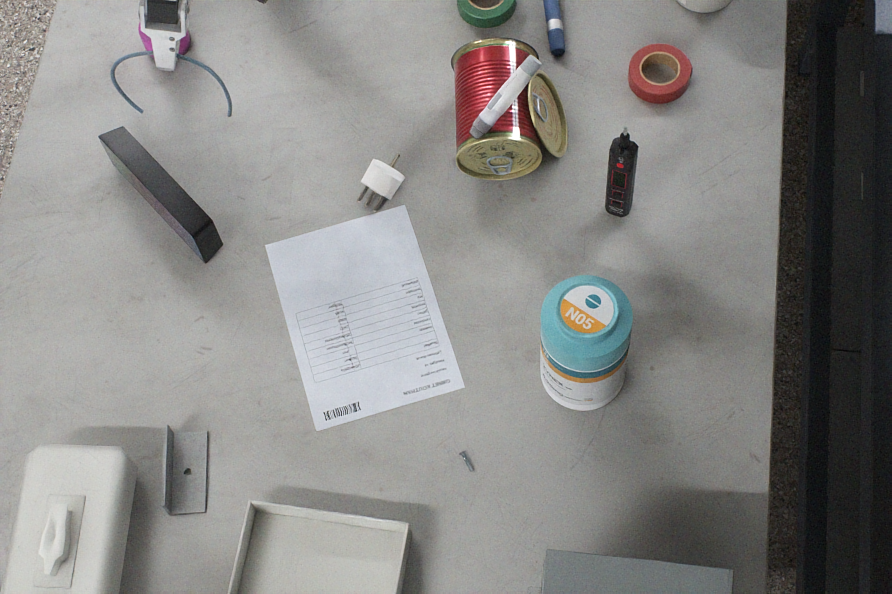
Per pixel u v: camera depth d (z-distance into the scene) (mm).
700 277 1440
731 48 1550
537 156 1468
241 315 1460
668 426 1378
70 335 1465
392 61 1576
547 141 1475
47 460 1357
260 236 1497
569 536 1340
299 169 1527
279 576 1341
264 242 1494
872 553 1494
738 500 1343
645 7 1581
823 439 2013
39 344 1464
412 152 1526
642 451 1369
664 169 1495
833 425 2018
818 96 2244
